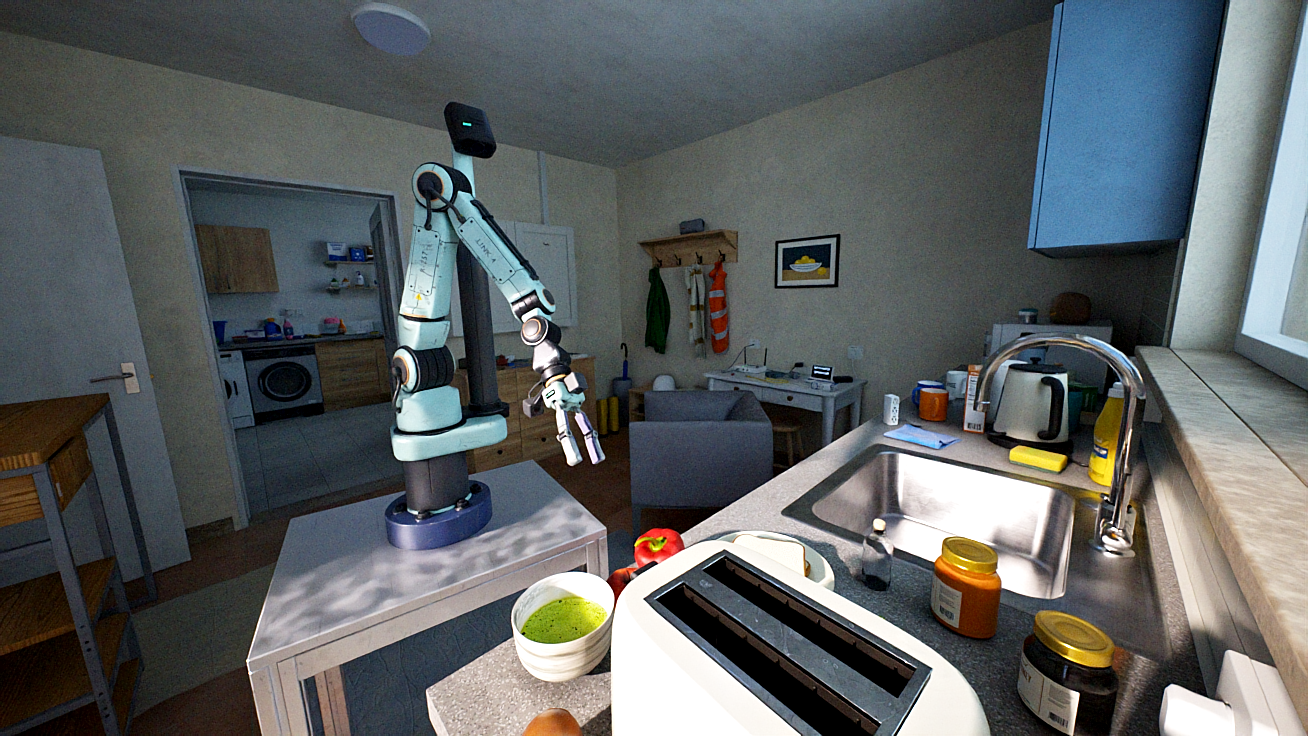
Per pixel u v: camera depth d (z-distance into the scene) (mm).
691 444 2054
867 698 266
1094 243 1261
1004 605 595
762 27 1975
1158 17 1124
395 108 2726
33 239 1813
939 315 2430
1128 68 1171
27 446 1148
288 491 3056
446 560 664
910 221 2471
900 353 2601
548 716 395
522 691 484
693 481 2084
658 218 3887
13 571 1842
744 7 1832
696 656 301
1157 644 521
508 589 659
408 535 687
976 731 249
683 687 286
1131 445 668
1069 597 603
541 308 658
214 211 4676
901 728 248
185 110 2247
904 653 298
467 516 721
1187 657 506
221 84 2327
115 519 2048
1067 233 1298
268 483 3198
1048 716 425
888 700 265
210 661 1626
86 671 1296
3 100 1880
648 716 315
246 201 4841
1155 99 1145
